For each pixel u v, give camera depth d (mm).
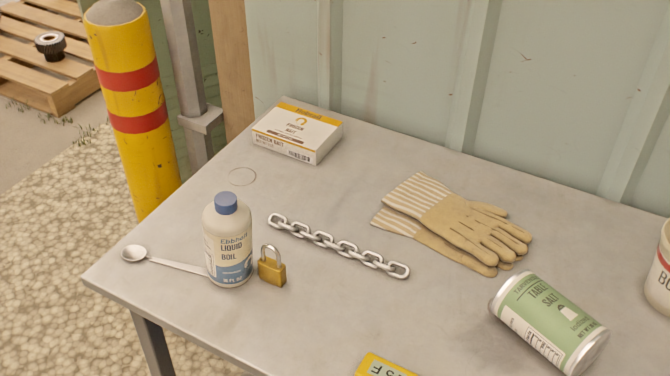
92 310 2015
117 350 1902
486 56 1131
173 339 1932
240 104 1550
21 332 1952
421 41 1190
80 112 2850
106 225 2305
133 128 1506
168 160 1619
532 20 1059
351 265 1042
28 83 2793
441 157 1256
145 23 1387
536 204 1152
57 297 2055
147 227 1110
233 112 1581
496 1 1061
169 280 1018
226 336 937
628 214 1131
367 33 1241
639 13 969
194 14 1868
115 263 1046
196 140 1629
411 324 953
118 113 1484
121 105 1466
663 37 961
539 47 1081
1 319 1989
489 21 1083
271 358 908
